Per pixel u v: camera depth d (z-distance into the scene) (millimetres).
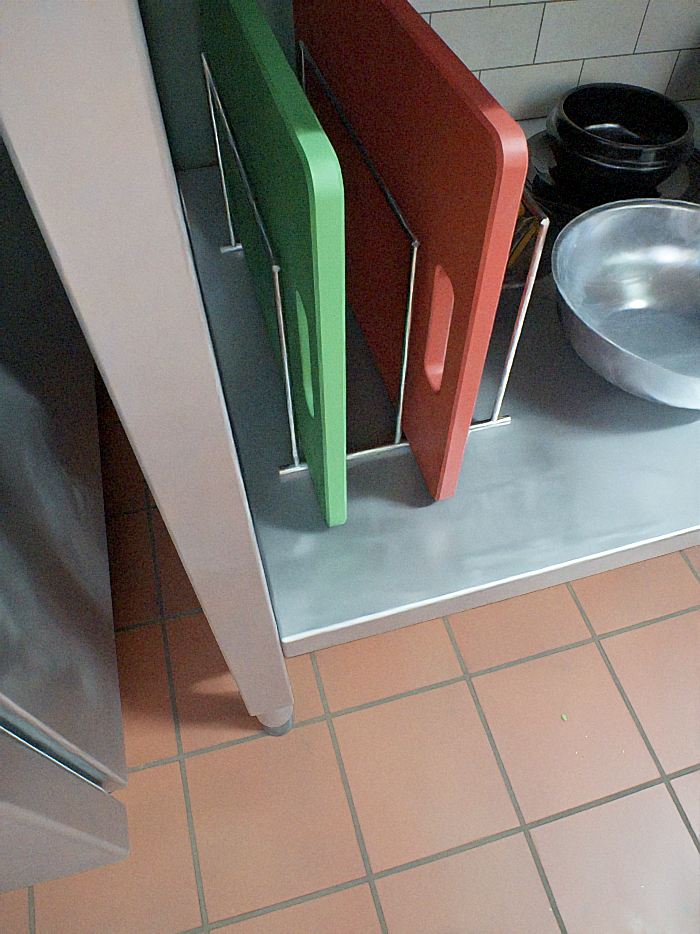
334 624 469
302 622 470
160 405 249
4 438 416
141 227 190
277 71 321
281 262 414
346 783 636
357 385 600
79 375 685
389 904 577
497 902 577
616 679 693
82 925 566
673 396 521
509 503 527
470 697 684
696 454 554
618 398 591
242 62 387
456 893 581
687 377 488
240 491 306
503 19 807
